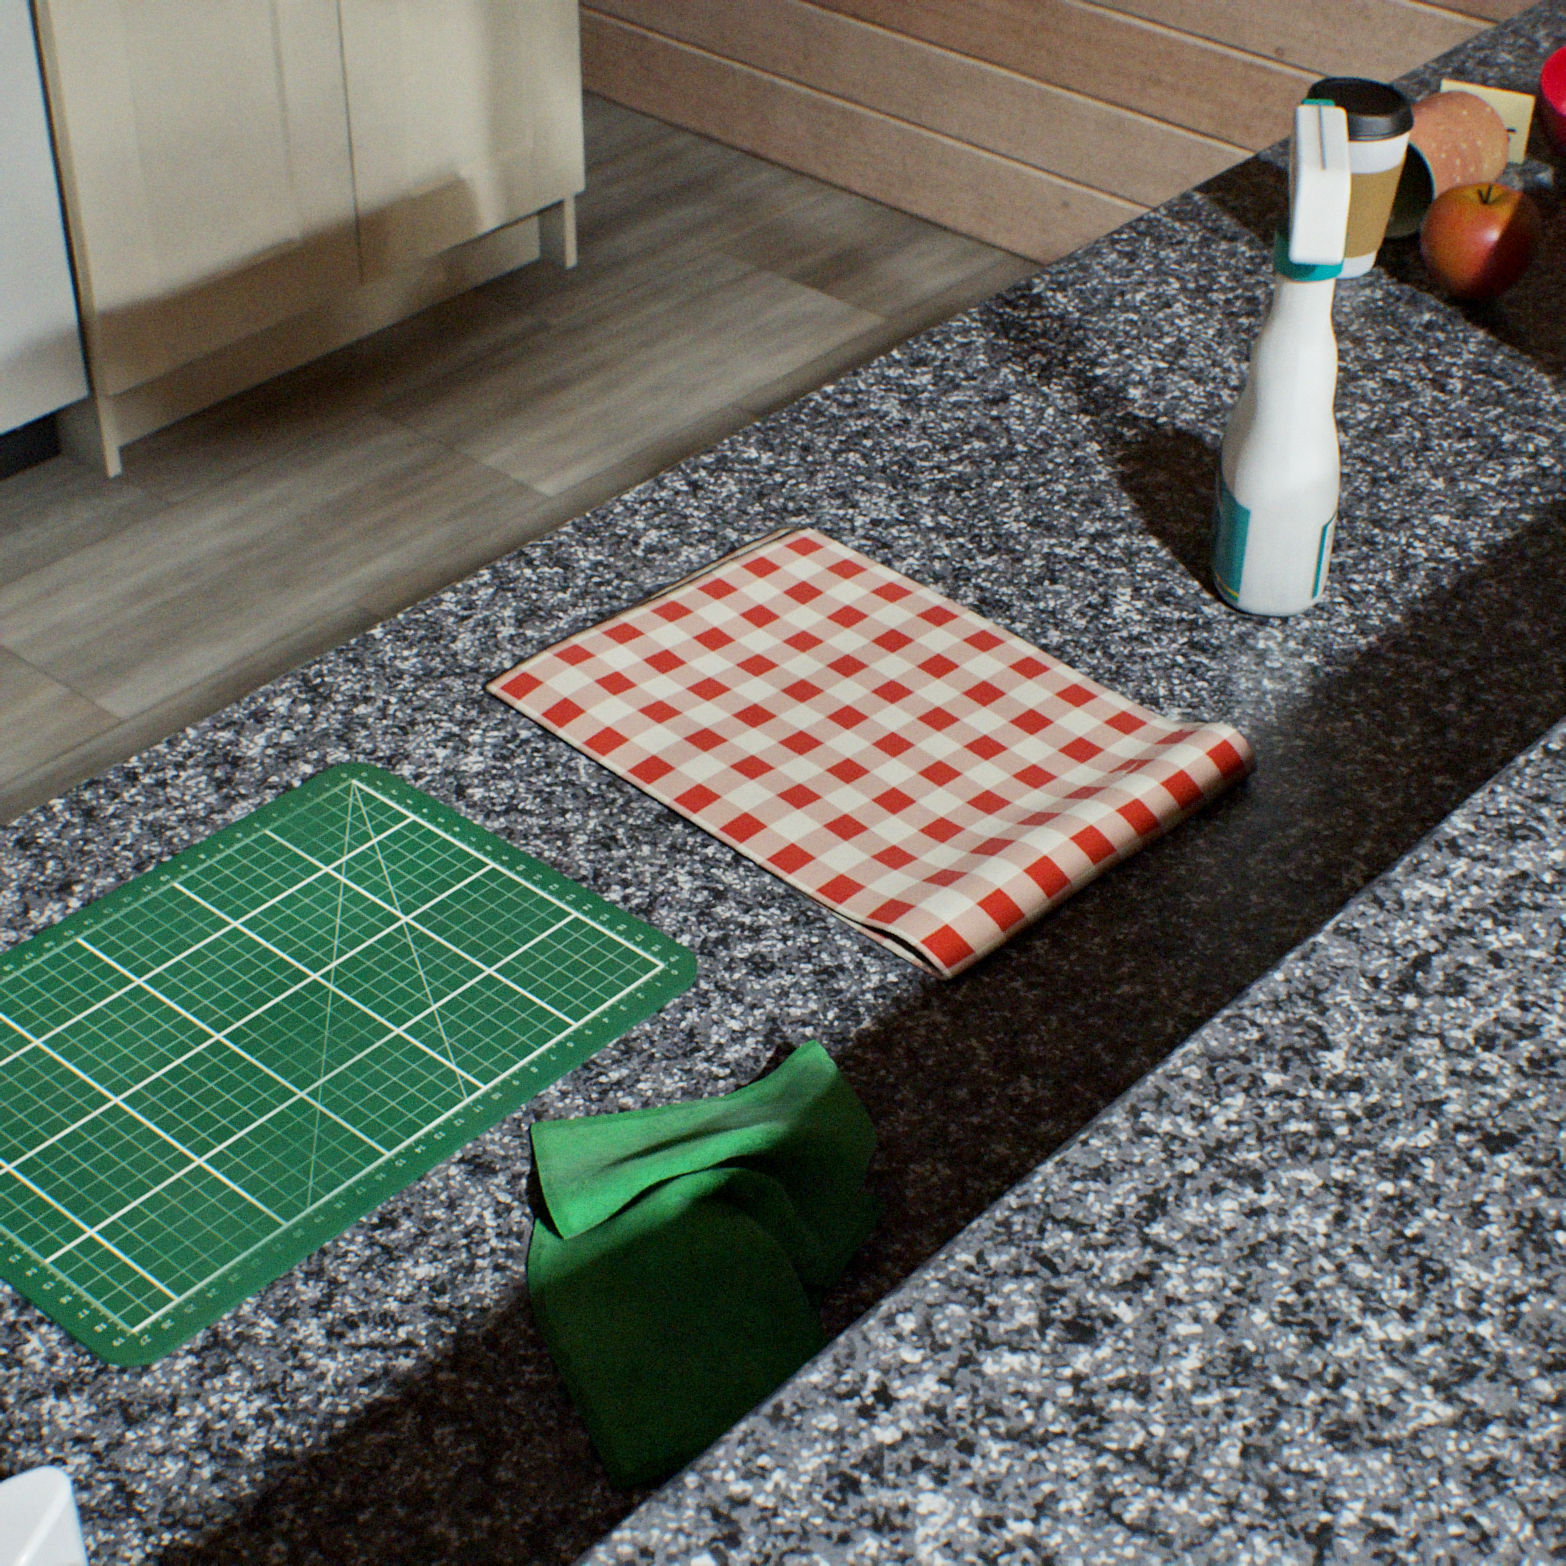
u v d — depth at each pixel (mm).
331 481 3247
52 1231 1022
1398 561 1414
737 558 1392
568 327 3564
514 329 3558
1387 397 1553
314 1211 1032
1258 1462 696
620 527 1430
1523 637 1359
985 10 3590
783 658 1325
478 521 3180
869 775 1251
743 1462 694
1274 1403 712
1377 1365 722
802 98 3875
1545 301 1650
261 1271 1008
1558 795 923
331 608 3030
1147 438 1512
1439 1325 734
